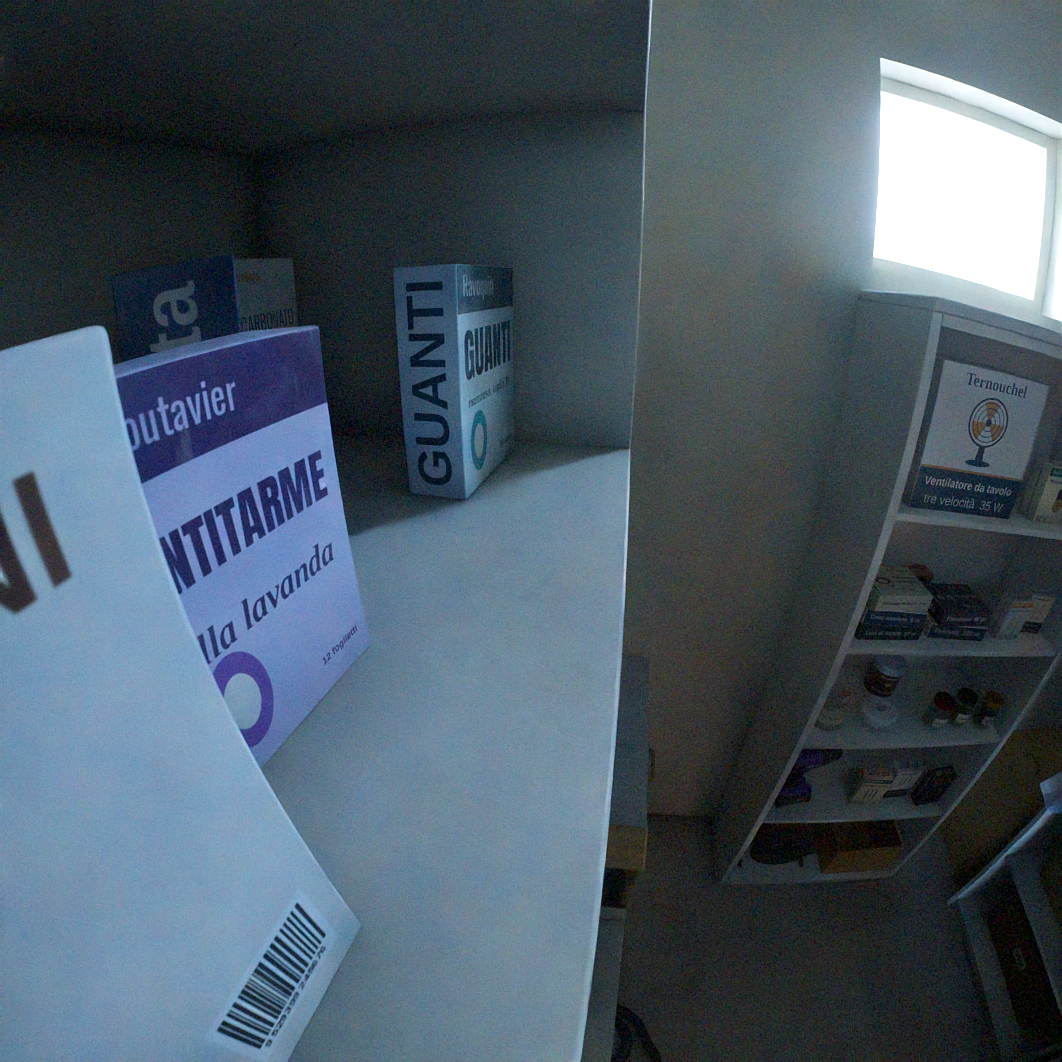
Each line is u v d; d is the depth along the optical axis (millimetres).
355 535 272
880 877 1391
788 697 1222
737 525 1228
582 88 250
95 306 231
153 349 156
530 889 109
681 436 1151
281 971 66
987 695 1055
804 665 1146
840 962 1189
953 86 659
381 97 250
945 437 763
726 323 1015
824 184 832
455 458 303
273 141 300
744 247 932
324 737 149
